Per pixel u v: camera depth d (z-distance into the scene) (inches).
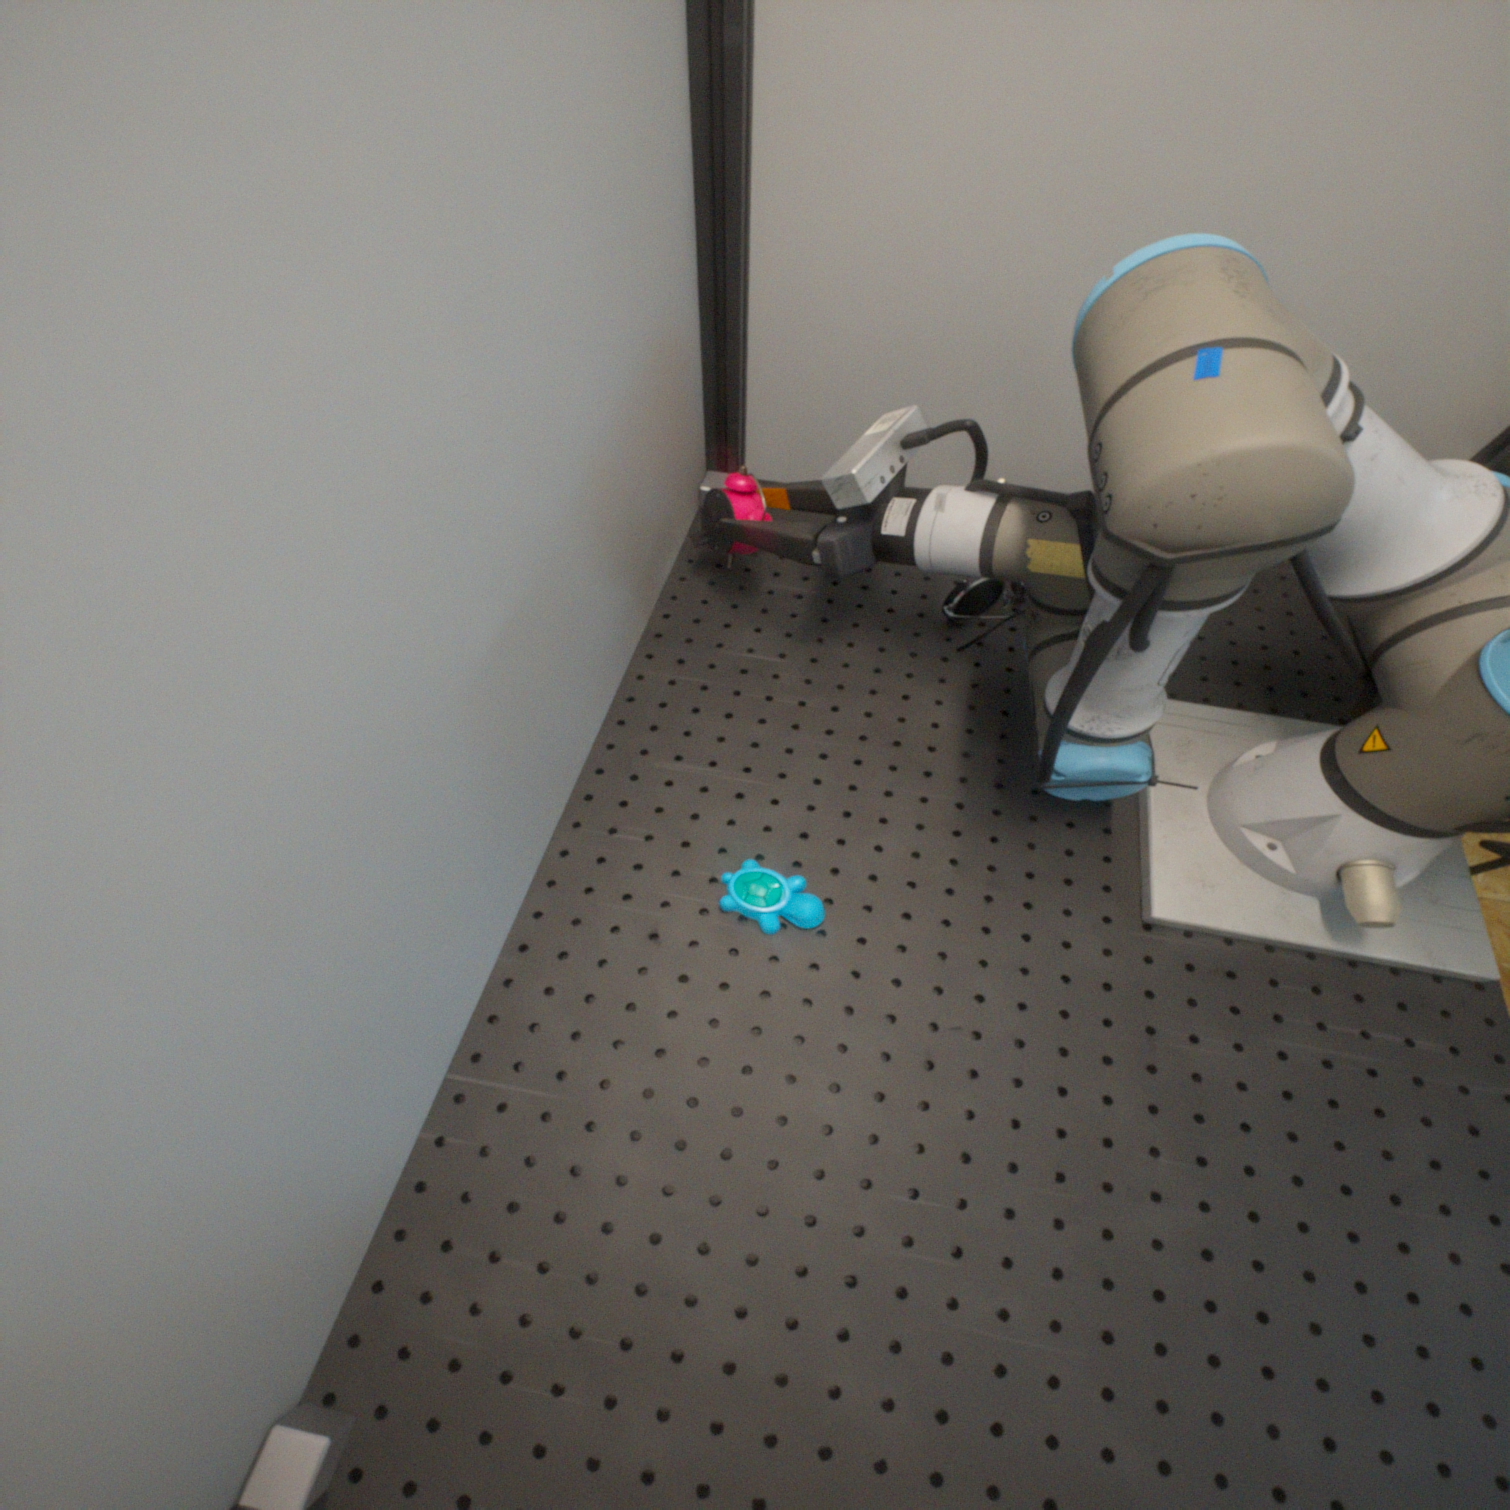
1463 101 14.69
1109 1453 13.38
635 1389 13.53
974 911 18.60
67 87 5.13
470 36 8.94
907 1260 14.69
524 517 13.41
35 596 5.73
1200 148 16.12
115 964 7.26
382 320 8.67
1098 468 11.25
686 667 22.51
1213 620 24.13
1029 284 19.34
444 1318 14.01
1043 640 18.82
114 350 5.85
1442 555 14.08
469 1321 13.99
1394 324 18.60
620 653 21.36
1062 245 18.36
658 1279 14.42
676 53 14.92
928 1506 12.81
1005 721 21.75
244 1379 11.36
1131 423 10.50
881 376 22.54
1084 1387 13.72
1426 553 14.17
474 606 12.43
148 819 7.22
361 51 7.45
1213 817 19.37
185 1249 9.29
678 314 19.01
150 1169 8.38
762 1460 13.07
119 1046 7.55
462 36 8.81
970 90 15.94
